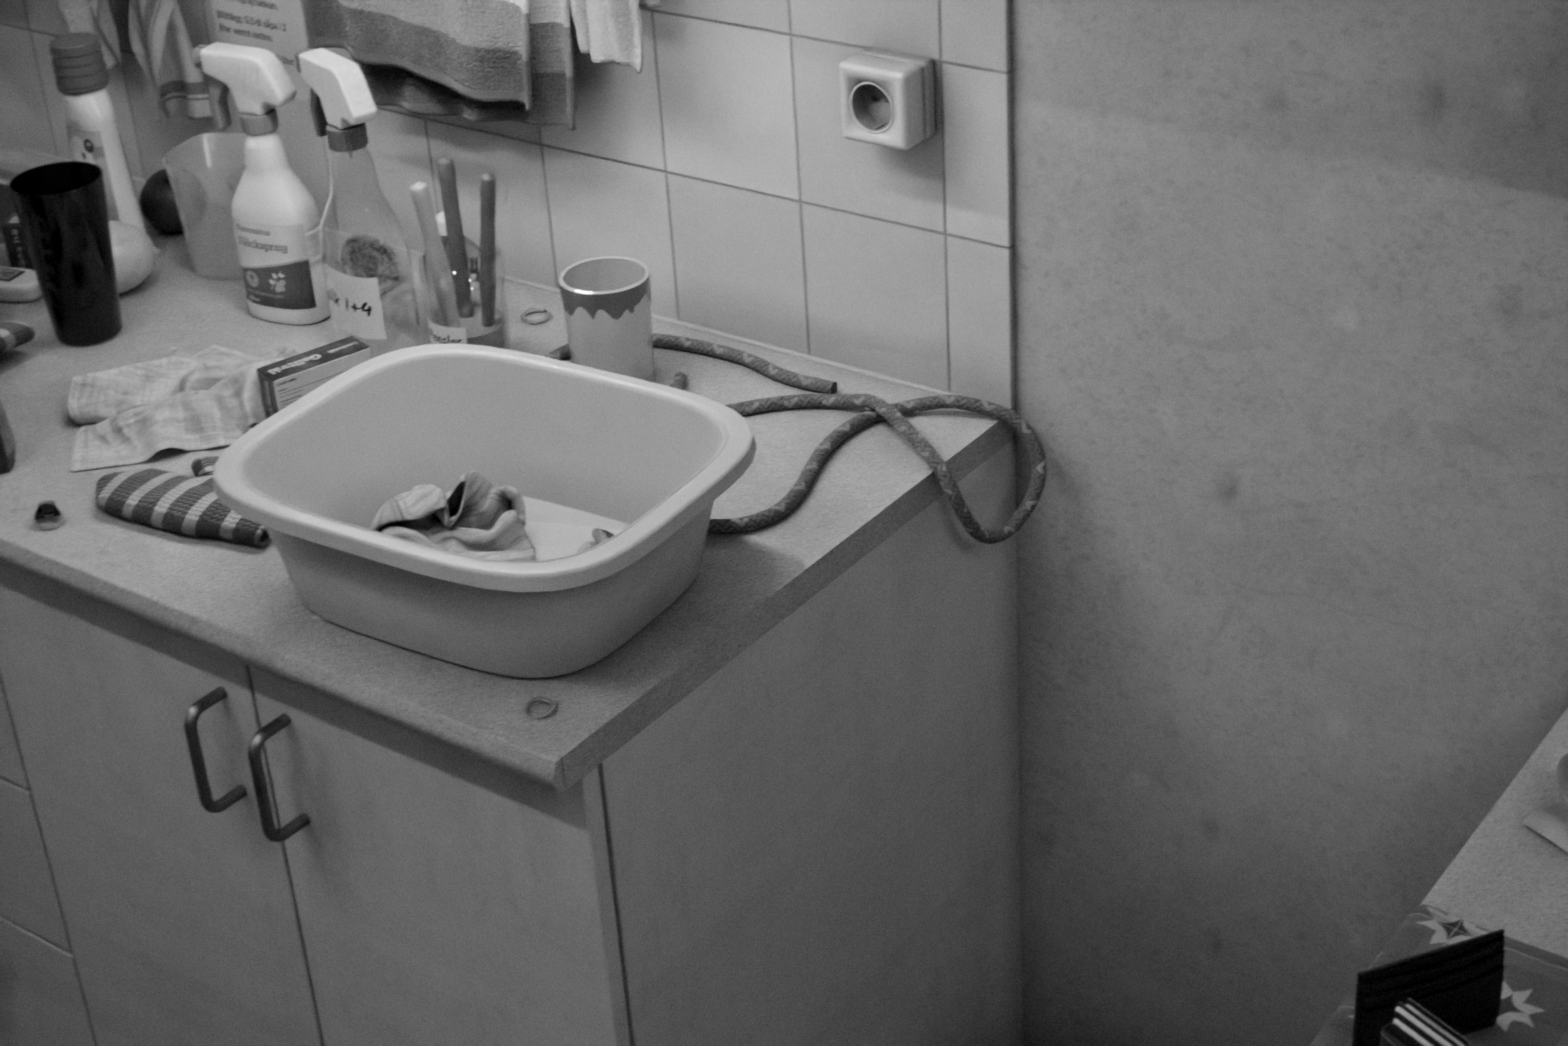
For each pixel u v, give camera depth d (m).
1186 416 1.966
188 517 1.949
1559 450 1.778
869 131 1.963
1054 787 2.240
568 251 2.305
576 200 2.268
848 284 2.111
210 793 1.936
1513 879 1.641
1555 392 1.759
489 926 1.842
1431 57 1.704
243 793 1.967
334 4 2.252
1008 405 2.063
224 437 2.093
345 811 1.893
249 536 1.926
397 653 1.787
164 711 1.993
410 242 2.437
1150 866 2.211
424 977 1.931
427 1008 1.949
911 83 1.930
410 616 1.755
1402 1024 1.373
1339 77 1.753
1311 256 1.832
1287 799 2.079
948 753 2.130
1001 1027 2.370
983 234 1.999
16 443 2.123
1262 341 1.891
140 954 2.209
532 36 2.134
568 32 2.111
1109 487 2.046
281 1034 2.115
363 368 1.944
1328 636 1.977
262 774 1.872
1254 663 2.035
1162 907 2.224
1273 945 2.162
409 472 1.972
